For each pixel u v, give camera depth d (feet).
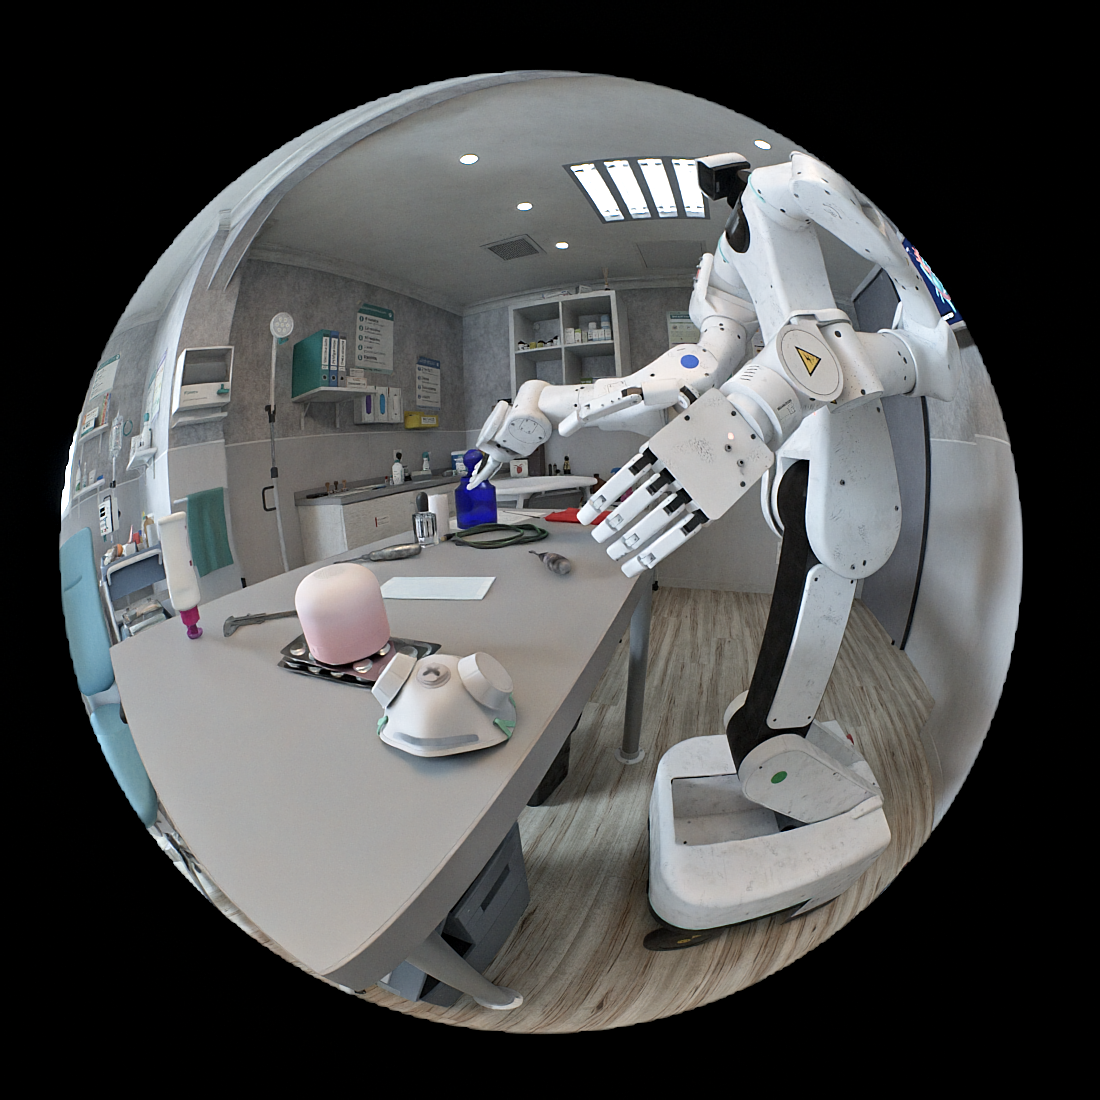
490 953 1.699
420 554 2.659
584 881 2.621
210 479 3.971
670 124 2.078
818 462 1.248
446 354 9.895
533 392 2.219
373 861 0.502
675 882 1.567
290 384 5.727
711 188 1.278
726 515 9.006
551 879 2.668
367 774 0.735
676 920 1.494
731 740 1.993
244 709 0.891
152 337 3.781
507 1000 1.132
